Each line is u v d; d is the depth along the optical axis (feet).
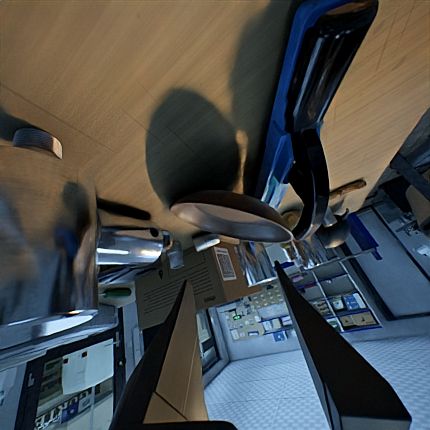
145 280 1.530
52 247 0.252
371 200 12.183
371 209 13.331
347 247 13.194
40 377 6.700
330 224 1.315
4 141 0.394
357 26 0.287
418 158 2.581
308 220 0.526
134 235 0.650
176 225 0.956
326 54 0.308
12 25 0.274
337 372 0.247
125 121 0.417
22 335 0.251
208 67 0.371
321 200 0.468
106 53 0.316
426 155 2.495
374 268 12.569
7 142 0.397
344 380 0.240
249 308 15.855
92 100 0.366
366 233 7.678
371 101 0.584
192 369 0.415
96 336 8.444
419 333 11.106
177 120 0.449
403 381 7.782
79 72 0.328
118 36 0.303
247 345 15.314
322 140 0.679
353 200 1.460
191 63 0.358
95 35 0.297
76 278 0.263
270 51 0.380
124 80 0.352
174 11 0.297
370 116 0.643
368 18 0.287
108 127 0.418
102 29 0.294
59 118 0.379
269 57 0.388
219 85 0.406
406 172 2.753
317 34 0.298
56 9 0.271
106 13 0.282
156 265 1.186
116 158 0.495
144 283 1.529
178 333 0.395
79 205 0.315
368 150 0.840
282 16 0.341
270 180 0.623
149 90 0.377
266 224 0.810
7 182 0.259
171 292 1.346
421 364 8.536
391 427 0.220
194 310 0.485
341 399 0.229
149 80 0.362
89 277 0.287
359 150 0.817
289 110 0.413
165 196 0.708
